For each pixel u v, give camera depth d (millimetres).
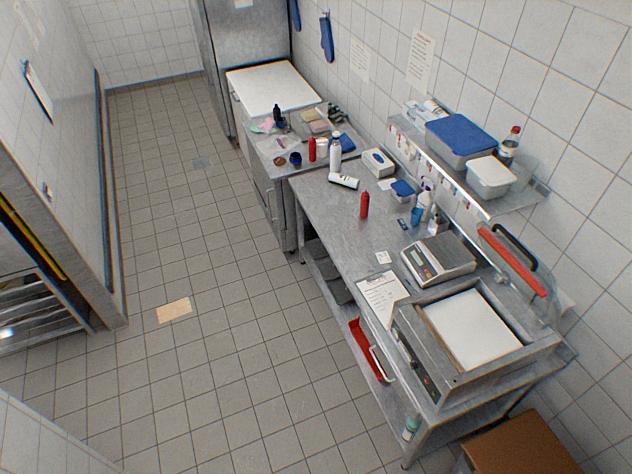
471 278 1721
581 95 1347
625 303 1418
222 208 3784
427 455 2285
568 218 1538
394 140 2620
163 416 2492
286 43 3869
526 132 1605
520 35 1500
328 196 2525
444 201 2287
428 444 2125
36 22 3004
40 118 2431
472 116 1869
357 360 2464
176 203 3859
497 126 1741
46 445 1418
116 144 4602
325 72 3379
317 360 2704
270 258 3338
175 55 5372
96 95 4533
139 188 4038
